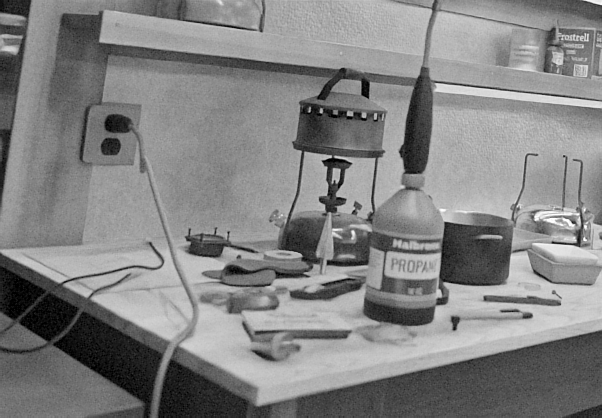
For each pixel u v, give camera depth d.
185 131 1.644
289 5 1.811
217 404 1.002
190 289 1.132
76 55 1.466
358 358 1.032
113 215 1.545
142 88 1.582
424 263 1.203
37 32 1.420
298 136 1.584
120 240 1.539
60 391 0.996
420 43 2.085
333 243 1.514
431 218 1.216
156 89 1.601
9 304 1.394
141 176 1.582
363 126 1.555
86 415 0.939
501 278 1.507
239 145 1.729
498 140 2.294
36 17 1.419
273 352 0.986
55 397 0.978
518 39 2.229
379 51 1.734
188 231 1.651
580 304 1.430
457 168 2.183
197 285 1.288
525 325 1.262
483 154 2.252
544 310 1.363
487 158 2.264
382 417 1.096
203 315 1.139
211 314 1.147
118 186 1.551
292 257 1.466
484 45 2.250
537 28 2.386
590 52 2.334
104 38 1.332
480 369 1.228
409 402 1.129
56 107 1.443
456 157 2.180
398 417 1.115
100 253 1.413
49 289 1.207
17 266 1.316
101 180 1.529
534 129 2.403
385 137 2.008
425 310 1.203
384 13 2.001
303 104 1.576
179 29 1.422
